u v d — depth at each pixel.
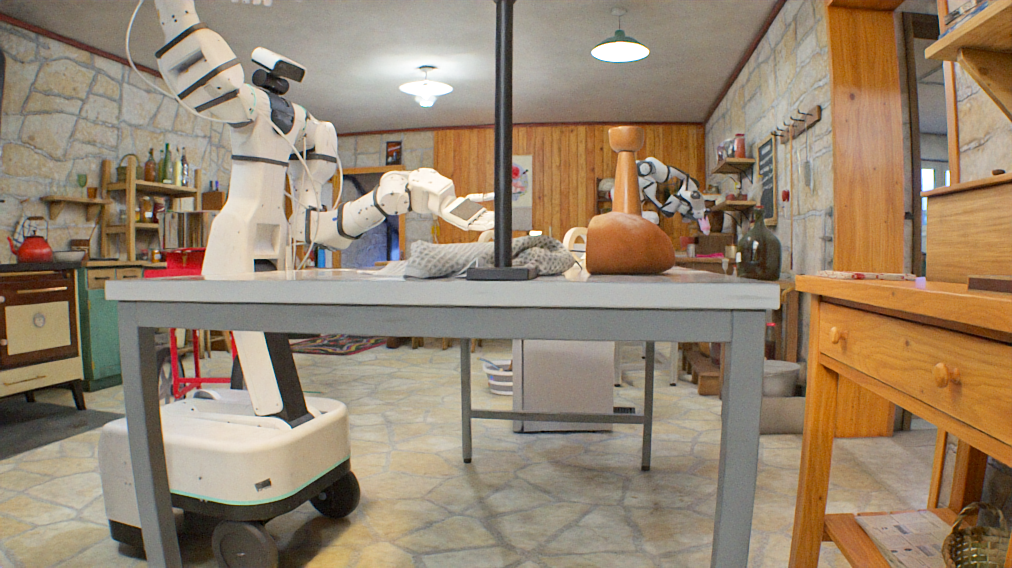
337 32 3.673
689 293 0.534
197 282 0.601
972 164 1.385
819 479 1.304
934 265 1.054
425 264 0.610
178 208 4.505
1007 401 0.578
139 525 1.327
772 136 3.464
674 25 3.607
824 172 2.618
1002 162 1.243
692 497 1.931
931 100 4.762
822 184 2.653
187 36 1.146
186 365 4.153
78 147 3.400
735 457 0.547
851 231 2.434
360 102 5.531
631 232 0.746
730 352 0.544
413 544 1.598
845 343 1.118
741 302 0.528
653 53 4.177
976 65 1.104
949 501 1.315
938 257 1.037
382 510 1.822
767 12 3.283
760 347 0.538
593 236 0.743
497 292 0.557
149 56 3.737
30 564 1.230
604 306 0.545
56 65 3.127
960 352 0.690
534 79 4.913
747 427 0.544
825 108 2.556
